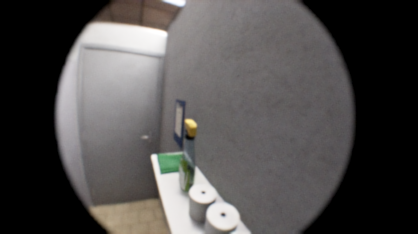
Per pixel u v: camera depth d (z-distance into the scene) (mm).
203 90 606
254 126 340
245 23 364
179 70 962
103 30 1216
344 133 170
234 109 411
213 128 522
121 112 1484
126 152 1591
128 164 1627
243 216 361
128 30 1335
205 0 600
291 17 241
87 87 1270
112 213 1473
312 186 209
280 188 267
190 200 360
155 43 1497
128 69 1430
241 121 383
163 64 1580
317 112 210
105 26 1215
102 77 1323
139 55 1452
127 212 1552
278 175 274
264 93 313
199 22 659
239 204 380
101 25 1191
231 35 424
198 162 645
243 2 367
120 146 1545
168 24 2605
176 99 1003
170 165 623
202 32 624
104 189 1530
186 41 837
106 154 1483
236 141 401
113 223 1328
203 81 607
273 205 278
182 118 865
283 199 258
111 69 1349
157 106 1650
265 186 303
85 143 1353
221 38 477
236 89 404
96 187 1478
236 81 404
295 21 234
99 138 1419
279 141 276
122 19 2366
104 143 1453
